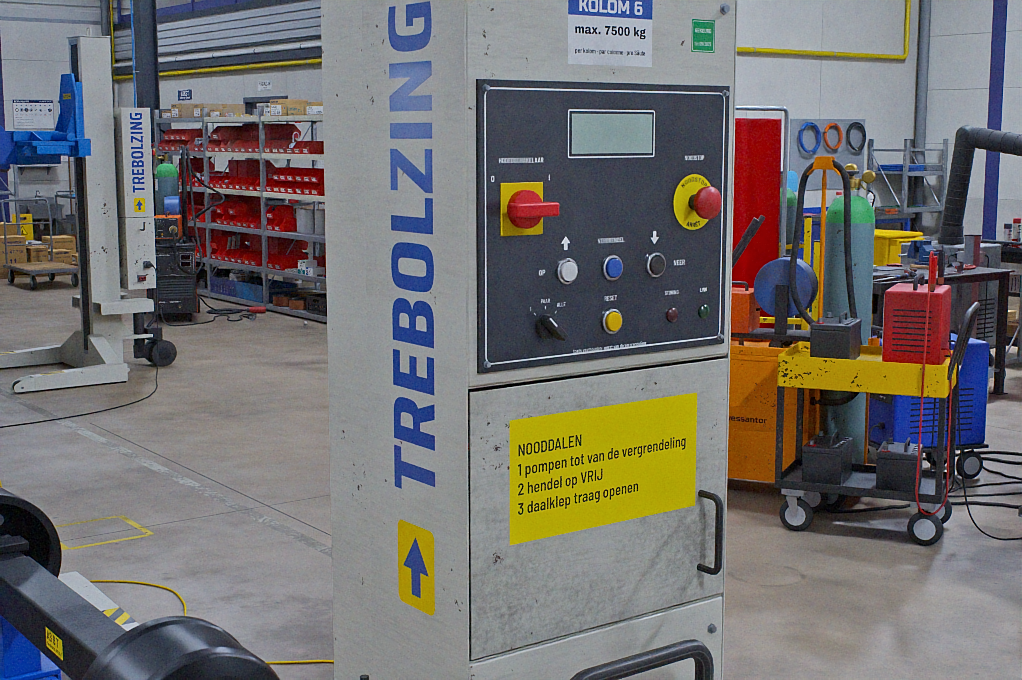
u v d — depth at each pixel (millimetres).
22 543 3933
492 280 1584
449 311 1598
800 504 6233
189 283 13079
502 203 1578
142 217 10339
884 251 11905
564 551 1699
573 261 1645
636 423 1745
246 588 5480
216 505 6702
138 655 2839
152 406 9130
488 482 1618
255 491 6964
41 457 7694
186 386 9851
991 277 9353
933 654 4786
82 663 3232
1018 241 10819
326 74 1940
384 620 1780
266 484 7103
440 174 1589
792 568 5732
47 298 15098
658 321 1743
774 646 4861
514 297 1605
